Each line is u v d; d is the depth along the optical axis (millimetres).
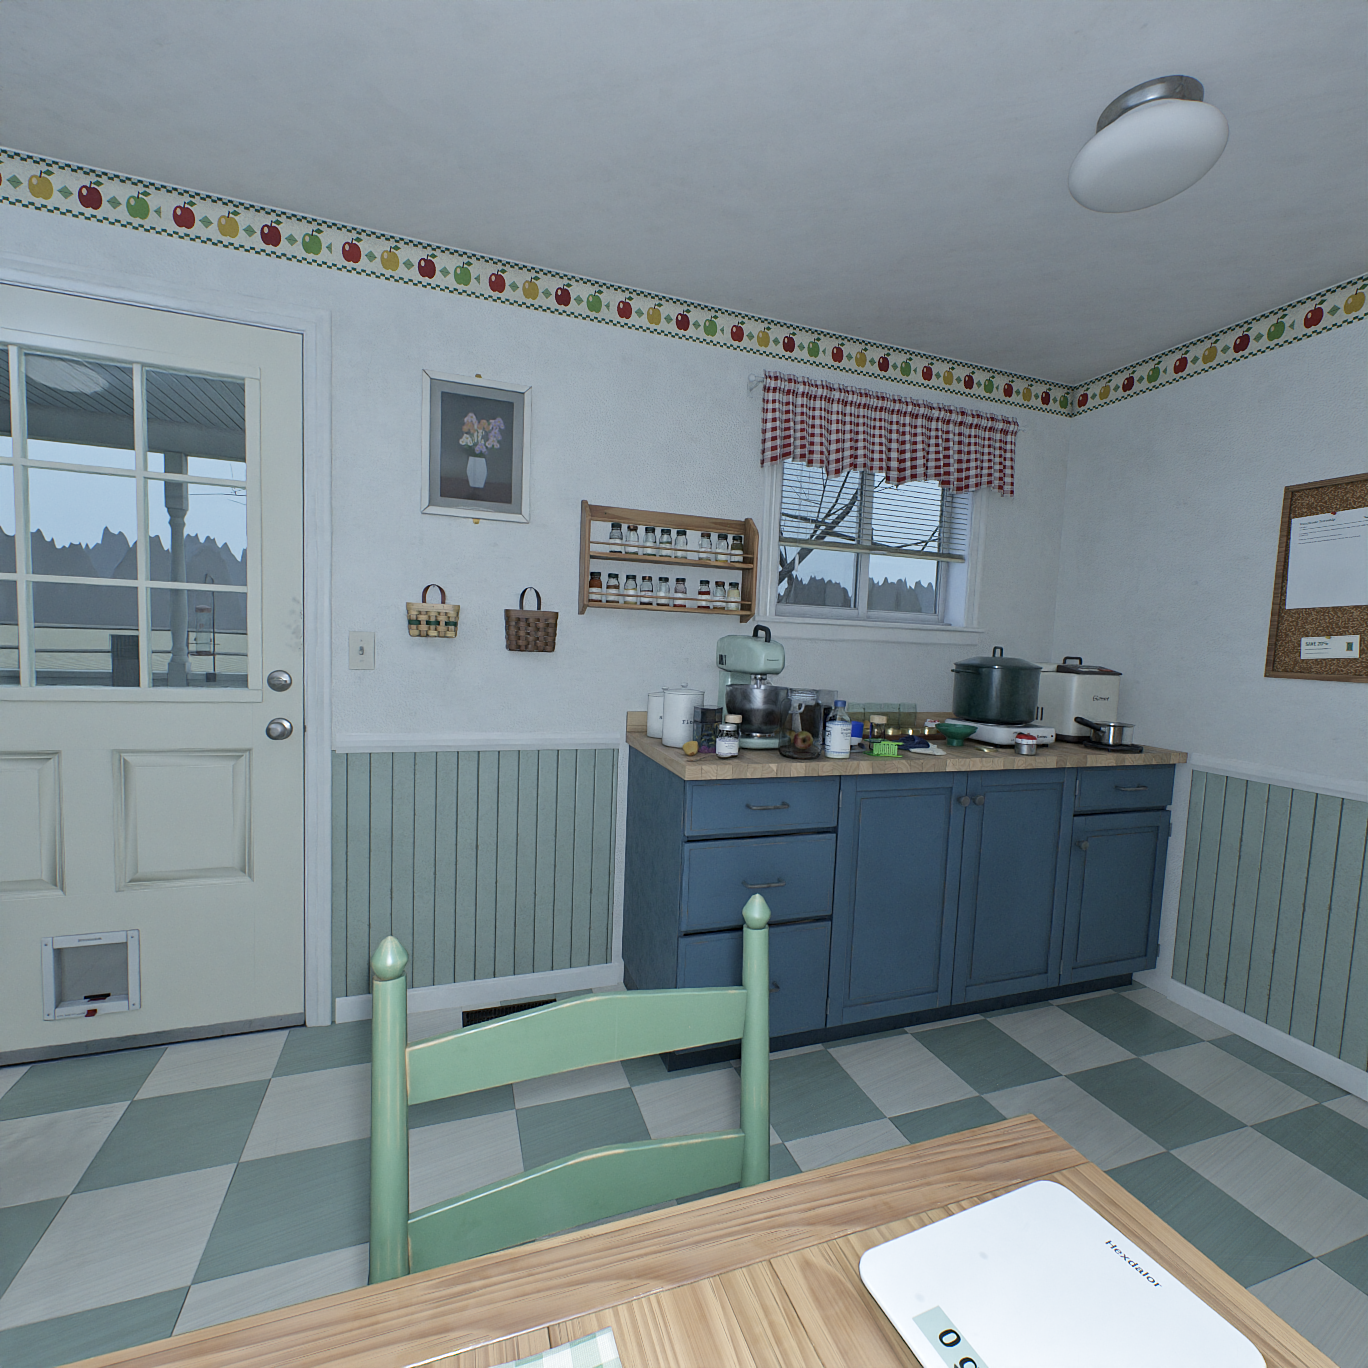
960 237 1866
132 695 1837
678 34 1274
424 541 2060
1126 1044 2149
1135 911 2401
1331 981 2007
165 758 1892
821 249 1950
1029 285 2095
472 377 2048
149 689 1850
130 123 1564
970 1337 455
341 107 1489
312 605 1964
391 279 1968
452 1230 570
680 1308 484
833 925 1969
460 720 2141
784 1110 1781
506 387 2083
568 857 2299
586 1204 613
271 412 1897
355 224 1923
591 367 2182
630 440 2245
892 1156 637
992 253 1935
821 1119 1753
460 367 2051
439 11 1247
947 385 2645
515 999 2262
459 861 2178
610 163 1631
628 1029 631
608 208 1803
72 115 1547
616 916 2375
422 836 2133
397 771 2091
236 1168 1519
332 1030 2047
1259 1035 2171
